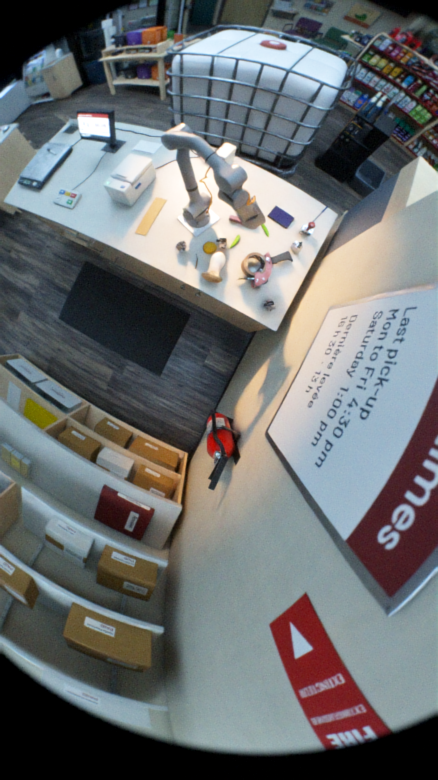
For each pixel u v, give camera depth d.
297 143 1.302
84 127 0.484
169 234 0.878
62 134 0.586
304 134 1.221
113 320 1.655
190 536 0.889
